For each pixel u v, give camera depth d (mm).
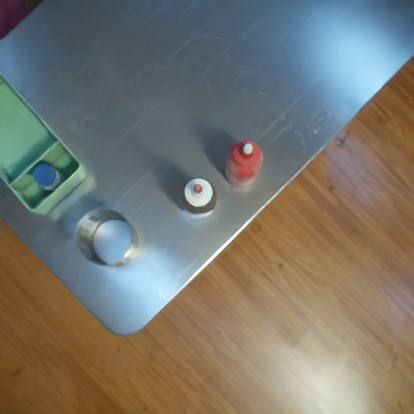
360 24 1142
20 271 1812
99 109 1116
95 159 1102
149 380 1768
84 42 1135
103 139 1108
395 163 1863
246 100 1119
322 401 1761
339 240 1829
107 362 1775
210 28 1139
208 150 1105
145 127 1111
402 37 1139
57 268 1074
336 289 1808
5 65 1128
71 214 1088
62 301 1800
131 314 1064
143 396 1762
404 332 1790
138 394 1762
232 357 1779
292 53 1132
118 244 1079
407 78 1903
